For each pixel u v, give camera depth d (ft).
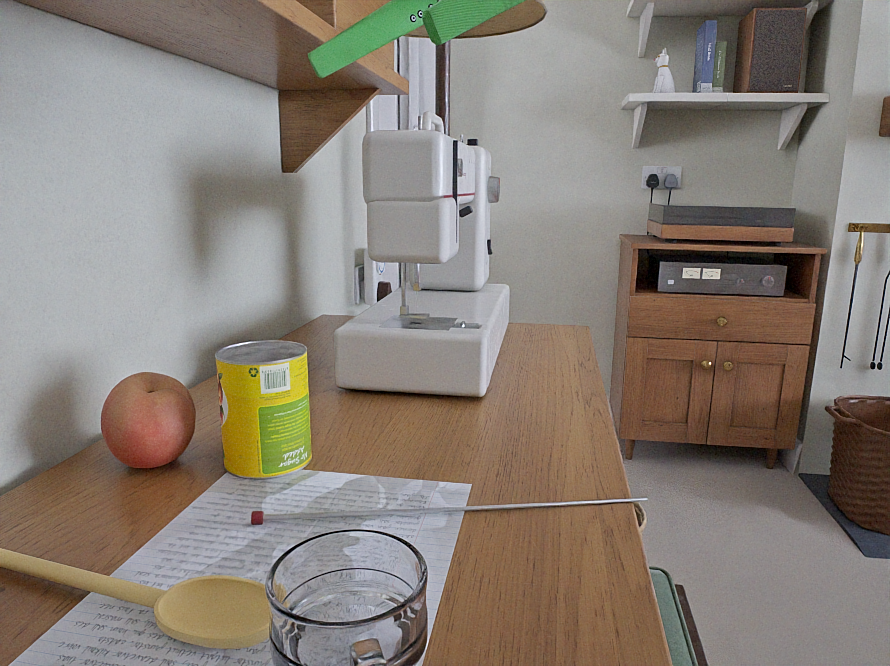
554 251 8.152
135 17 1.782
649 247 6.625
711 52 6.802
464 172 2.632
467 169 2.720
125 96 2.070
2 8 1.573
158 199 2.281
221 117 2.687
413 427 2.053
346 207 4.403
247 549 1.351
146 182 2.206
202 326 2.621
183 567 1.282
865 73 5.979
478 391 2.284
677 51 7.381
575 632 1.109
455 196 2.339
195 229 2.534
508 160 7.985
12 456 1.680
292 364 1.658
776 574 5.175
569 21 7.498
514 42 7.652
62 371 1.853
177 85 2.357
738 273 6.646
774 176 7.520
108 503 1.535
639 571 1.289
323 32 2.097
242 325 2.970
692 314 6.716
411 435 1.987
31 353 1.733
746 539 5.705
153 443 1.647
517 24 4.255
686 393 6.945
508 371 2.681
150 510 1.507
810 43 7.093
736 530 5.858
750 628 4.529
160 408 1.657
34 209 1.720
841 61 6.287
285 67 2.582
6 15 1.586
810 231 6.948
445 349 2.268
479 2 0.695
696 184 7.686
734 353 6.736
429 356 2.284
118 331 2.097
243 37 2.044
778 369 6.724
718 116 7.470
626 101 7.070
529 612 1.162
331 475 1.705
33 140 1.702
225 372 1.627
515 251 8.233
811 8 6.536
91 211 1.943
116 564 1.287
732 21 7.212
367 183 2.198
